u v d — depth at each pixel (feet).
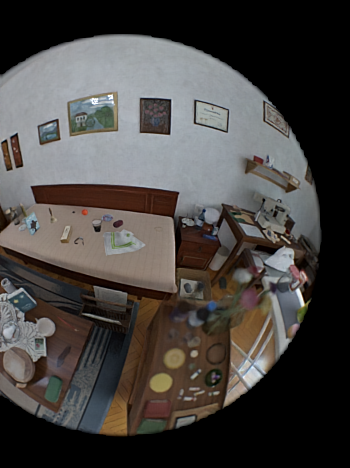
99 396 1.741
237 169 3.044
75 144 3.977
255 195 3.177
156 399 0.847
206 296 3.395
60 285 4.362
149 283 2.818
